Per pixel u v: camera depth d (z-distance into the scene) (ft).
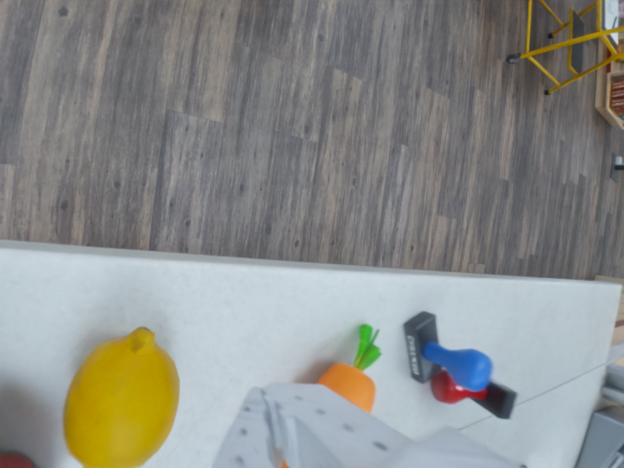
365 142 4.484
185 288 0.566
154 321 0.545
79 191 2.869
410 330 0.839
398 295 0.840
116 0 2.795
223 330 0.611
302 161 4.023
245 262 0.654
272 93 3.719
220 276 0.596
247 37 3.486
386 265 4.951
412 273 0.886
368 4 4.250
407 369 0.896
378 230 4.787
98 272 0.493
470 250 6.035
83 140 2.833
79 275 0.479
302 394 0.307
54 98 2.666
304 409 0.282
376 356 0.732
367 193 4.603
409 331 0.844
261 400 0.307
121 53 2.892
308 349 0.715
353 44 4.202
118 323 0.516
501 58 5.965
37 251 0.453
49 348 0.466
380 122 4.581
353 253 4.597
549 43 6.950
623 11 7.959
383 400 0.861
